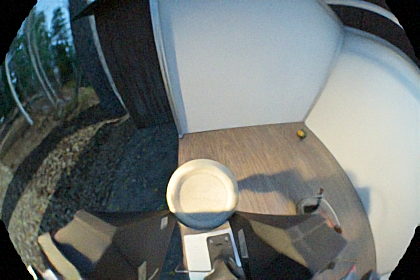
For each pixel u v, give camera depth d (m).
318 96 0.443
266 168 0.385
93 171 1.303
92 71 1.369
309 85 0.398
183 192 0.078
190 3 0.135
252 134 0.531
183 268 0.534
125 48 0.840
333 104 0.357
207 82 0.354
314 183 0.308
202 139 0.505
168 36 0.203
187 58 0.272
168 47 0.230
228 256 0.170
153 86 1.447
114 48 0.761
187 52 0.257
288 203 0.275
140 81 1.308
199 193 0.079
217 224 0.068
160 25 0.170
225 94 0.407
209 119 0.496
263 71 0.340
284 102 0.482
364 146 0.185
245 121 0.550
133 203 0.955
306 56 0.271
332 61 0.253
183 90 0.360
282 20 0.170
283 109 0.523
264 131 0.550
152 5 0.107
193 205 0.075
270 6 0.136
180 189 0.078
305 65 0.308
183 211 0.072
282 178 0.347
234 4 0.146
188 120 0.476
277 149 0.454
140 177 1.220
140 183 1.157
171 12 0.147
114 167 1.286
